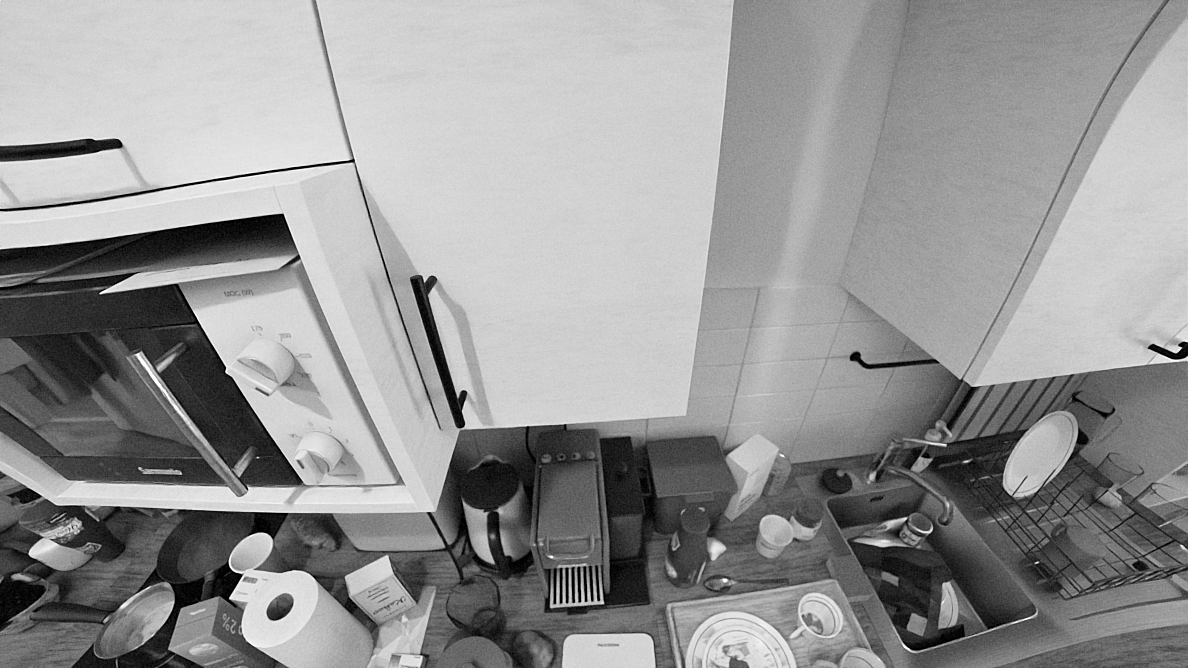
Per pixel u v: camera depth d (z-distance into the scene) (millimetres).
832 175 614
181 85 223
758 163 598
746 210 640
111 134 232
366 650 634
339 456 340
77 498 359
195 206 208
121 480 361
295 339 280
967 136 426
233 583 738
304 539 813
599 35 237
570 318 354
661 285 343
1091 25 280
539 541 619
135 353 230
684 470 817
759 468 823
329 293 249
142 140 237
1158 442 799
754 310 746
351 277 266
